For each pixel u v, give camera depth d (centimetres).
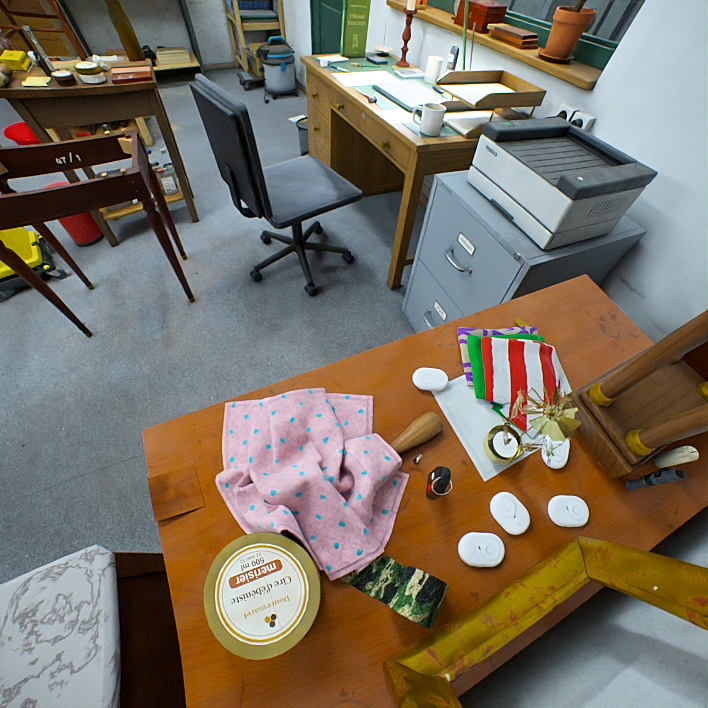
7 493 107.1
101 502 107.9
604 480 43.5
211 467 42.5
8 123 266.9
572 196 70.1
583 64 106.9
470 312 112.5
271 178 140.1
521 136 86.1
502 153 83.7
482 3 122.3
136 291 162.8
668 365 47.2
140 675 38.7
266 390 49.0
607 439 41.5
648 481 39.3
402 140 110.2
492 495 42.2
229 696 29.6
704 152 81.1
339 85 136.5
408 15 144.2
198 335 149.6
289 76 302.4
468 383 50.4
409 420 47.6
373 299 166.0
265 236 181.3
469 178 99.1
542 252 84.6
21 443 116.9
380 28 183.3
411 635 33.2
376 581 36.2
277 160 239.8
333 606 34.6
